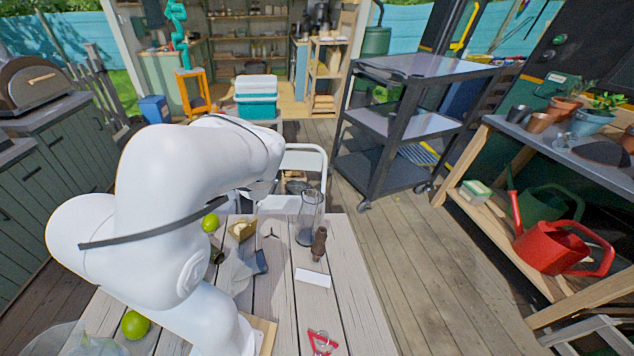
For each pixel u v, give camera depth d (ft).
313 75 9.480
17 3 21.455
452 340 3.613
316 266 2.185
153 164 0.503
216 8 13.718
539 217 4.229
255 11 13.602
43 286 4.485
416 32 19.614
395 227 5.424
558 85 4.447
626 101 3.354
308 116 10.780
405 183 5.765
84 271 0.614
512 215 4.632
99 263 0.580
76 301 4.239
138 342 1.726
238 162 0.747
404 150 8.127
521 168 5.015
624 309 3.341
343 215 2.694
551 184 4.149
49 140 4.831
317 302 1.923
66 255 0.628
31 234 4.457
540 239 3.665
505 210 4.831
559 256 3.485
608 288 2.841
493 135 5.759
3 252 3.973
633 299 3.388
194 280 0.622
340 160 6.669
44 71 4.867
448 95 8.642
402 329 3.757
